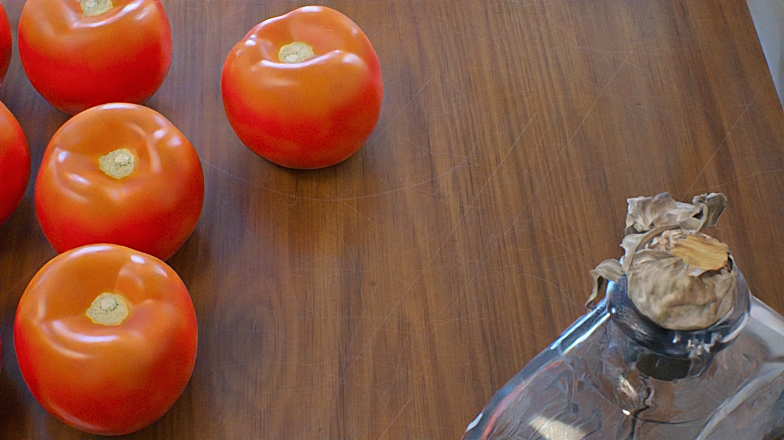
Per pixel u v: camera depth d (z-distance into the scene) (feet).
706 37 2.367
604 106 2.257
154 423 1.867
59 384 1.720
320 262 2.048
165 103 2.262
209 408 1.883
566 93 2.276
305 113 2.017
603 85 2.288
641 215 1.180
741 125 2.230
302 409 1.883
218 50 2.343
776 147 2.199
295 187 2.143
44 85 2.140
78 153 1.937
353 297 2.006
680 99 2.268
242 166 2.171
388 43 2.353
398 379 1.915
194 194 1.958
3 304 1.996
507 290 2.014
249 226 2.092
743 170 2.166
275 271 2.037
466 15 2.399
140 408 1.750
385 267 2.042
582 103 2.261
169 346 1.754
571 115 2.243
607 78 2.299
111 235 1.890
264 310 1.991
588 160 2.179
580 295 2.008
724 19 2.398
